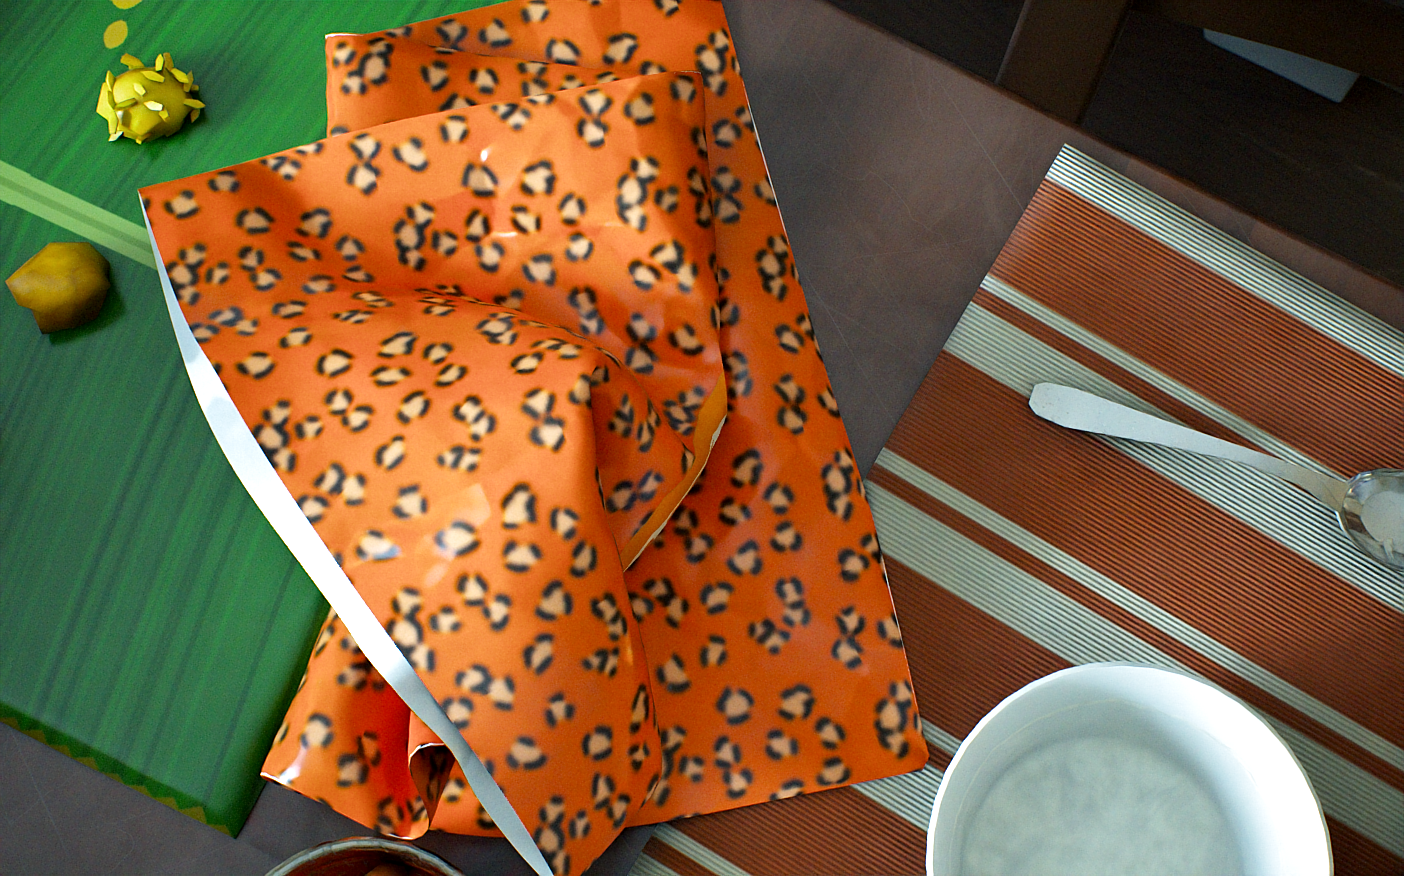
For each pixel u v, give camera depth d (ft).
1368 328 2.285
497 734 1.981
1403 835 2.166
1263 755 2.042
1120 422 2.238
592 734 2.025
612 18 2.342
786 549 2.211
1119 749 2.163
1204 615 2.214
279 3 2.353
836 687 2.186
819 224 2.309
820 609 2.203
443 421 2.026
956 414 2.258
